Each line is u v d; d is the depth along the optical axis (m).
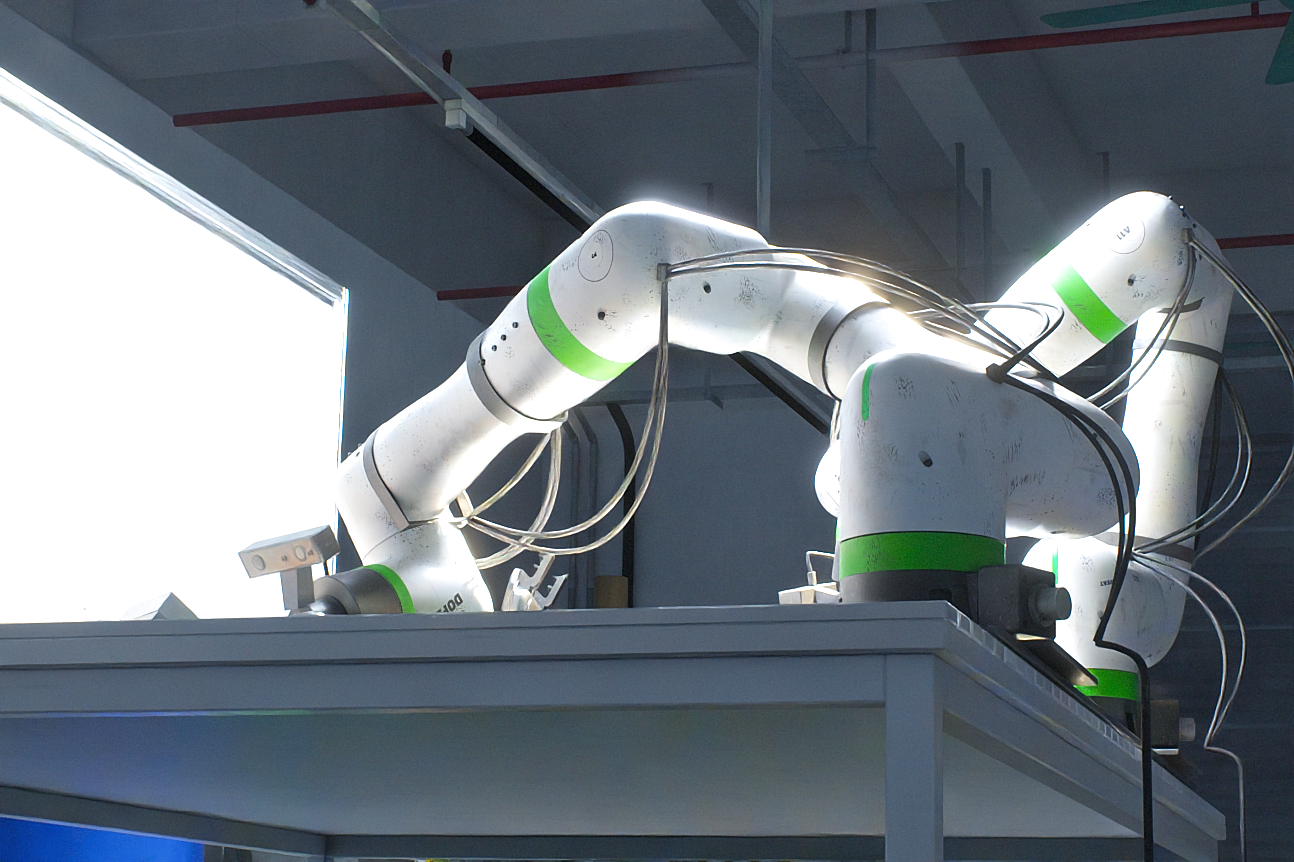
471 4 8.862
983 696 1.779
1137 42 11.128
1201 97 11.784
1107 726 2.309
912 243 10.119
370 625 1.728
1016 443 2.141
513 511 13.267
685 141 12.547
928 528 2.082
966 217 13.163
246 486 3.602
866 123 8.985
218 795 2.972
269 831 3.532
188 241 3.467
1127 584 2.952
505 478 13.181
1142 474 3.119
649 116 12.201
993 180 10.967
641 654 1.665
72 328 3.165
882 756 2.319
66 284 3.156
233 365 3.579
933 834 1.596
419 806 3.080
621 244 2.409
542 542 13.615
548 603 3.481
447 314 12.543
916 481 2.091
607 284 2.420
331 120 11.373
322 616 1.741
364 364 11.589
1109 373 12.360
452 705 1.706
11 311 3.032
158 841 4.452
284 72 10.945
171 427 3.398
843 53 9.093
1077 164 12.324
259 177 10.675
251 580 3.604
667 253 2.408
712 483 13.389
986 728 1.785
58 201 3.146
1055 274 3.016
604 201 13.525
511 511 13.240
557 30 9.084
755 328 2.497
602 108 12.104
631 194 13.396
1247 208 12.726
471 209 12.904
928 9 9.111
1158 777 2.671
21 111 3.073
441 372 12.438
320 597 2.590
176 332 3.423
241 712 1.763
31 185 3.087
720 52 11.353
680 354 13.590
